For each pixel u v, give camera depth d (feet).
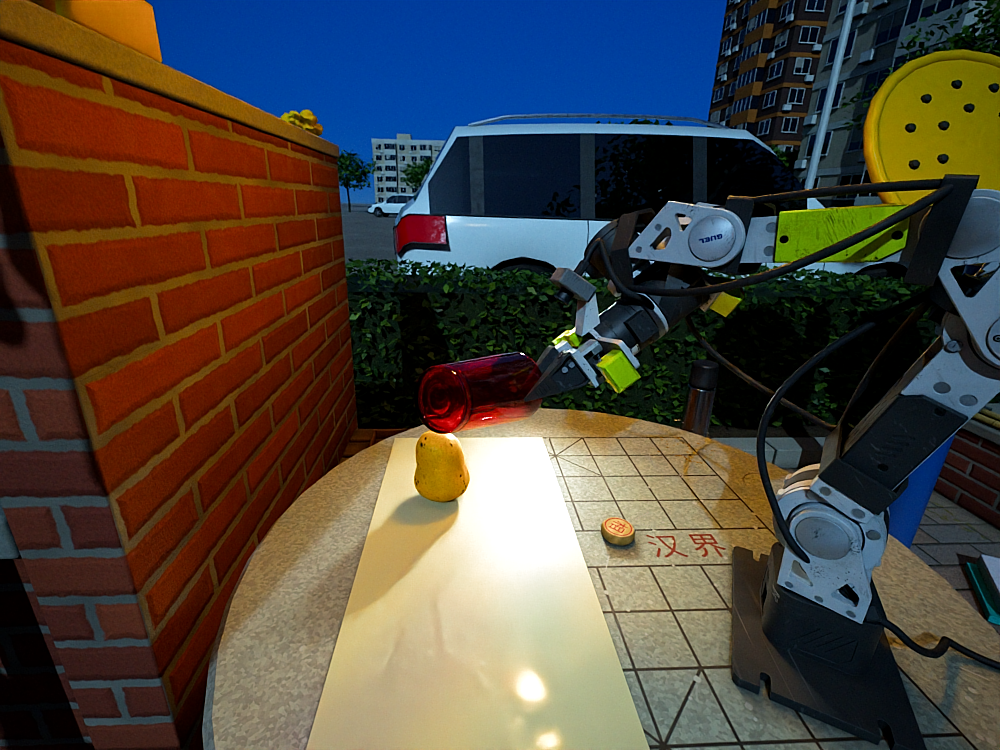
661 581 1.631
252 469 2.509
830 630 1.278
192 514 1.949
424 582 1.594
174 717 1.833
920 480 4.409
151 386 1.688
